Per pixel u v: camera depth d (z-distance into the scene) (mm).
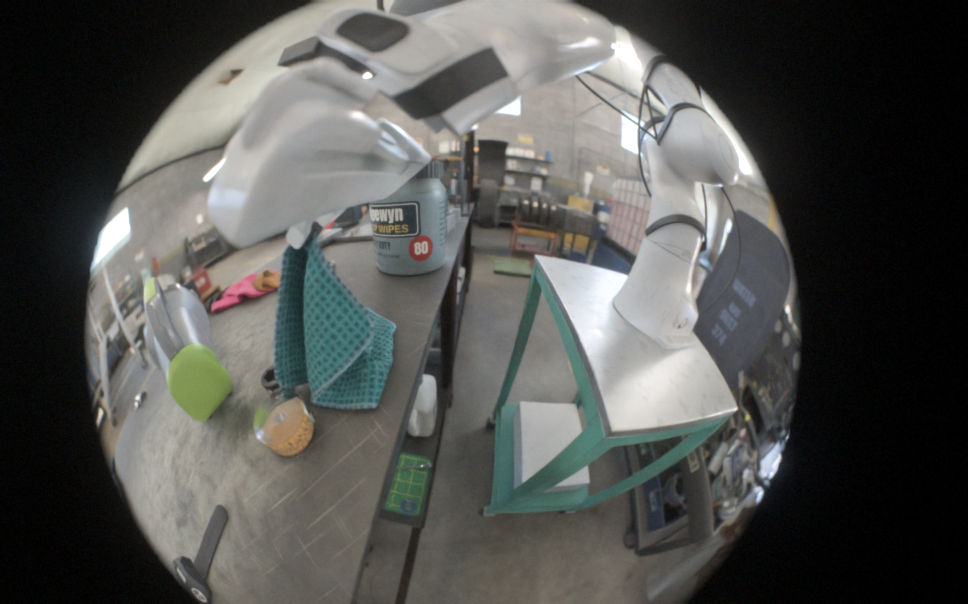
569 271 429
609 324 278
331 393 210
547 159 3347
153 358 116
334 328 172
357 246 618
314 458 157
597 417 185
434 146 3728
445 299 725
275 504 115
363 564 97
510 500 414
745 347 273
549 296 393
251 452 146
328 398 205
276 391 185
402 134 123
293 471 143
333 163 81
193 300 188
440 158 832
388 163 134
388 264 414
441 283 402
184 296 168
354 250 587
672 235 172
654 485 475
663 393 173
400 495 654
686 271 179
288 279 171
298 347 209
